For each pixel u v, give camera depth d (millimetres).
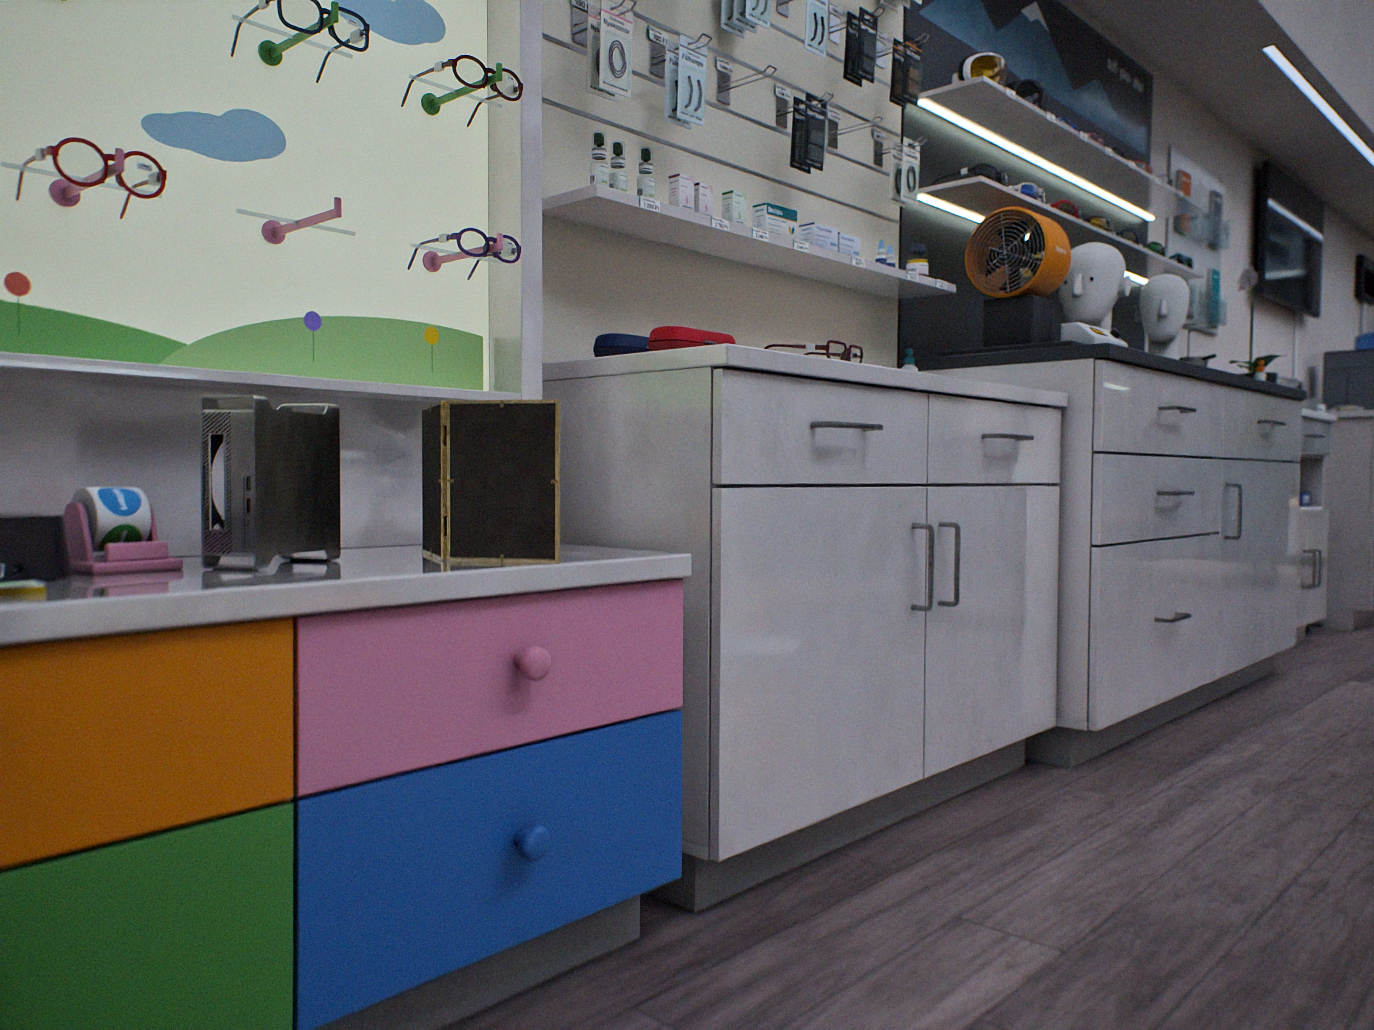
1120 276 2719
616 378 1555
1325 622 4414
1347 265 5941
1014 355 2302
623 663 1295
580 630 1242
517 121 1523
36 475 1152
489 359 1582
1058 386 2239
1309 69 3739
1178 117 3894
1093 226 2837
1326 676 3349
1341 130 4384
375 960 1054
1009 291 2480
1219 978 1324
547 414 1193
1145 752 2396
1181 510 2553
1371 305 6433
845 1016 1217
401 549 1411
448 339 1530
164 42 1236
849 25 2204
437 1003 1182
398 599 1047
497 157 1557
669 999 1253
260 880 965
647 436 1513
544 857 1211
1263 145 4576
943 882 1617
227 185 1292
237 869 949
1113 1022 1214
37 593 883
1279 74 3781
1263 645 3107
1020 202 2557
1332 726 2674
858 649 1680
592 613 1255
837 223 2294
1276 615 3202
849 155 2319
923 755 1845
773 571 1512
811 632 1585
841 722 1650
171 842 906
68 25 1164
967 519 1935
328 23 1225
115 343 1204
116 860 875
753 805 1493
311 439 1168
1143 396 2347
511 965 1257
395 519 1475
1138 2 3207
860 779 1695
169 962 909
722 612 1431
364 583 1019
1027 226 2514
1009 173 2881
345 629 1018
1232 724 2680
